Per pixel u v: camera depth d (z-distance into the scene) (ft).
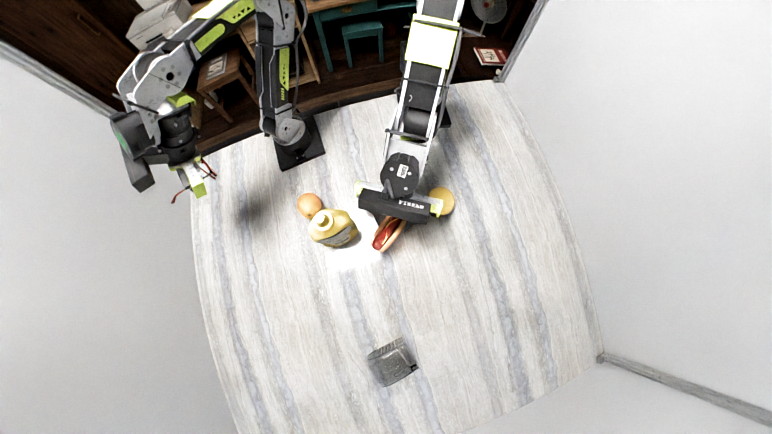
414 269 1.927
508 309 1.840
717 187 0.700
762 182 0.509
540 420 1.347
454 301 1.864
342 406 1.636
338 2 3.761
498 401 1.635
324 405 1.634
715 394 0.694
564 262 1.929
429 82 1.121
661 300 1.106
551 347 1.741
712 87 0.611
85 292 0.810
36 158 0.651
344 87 5.583
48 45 2.232
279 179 2.109
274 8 1.001
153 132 0.756
